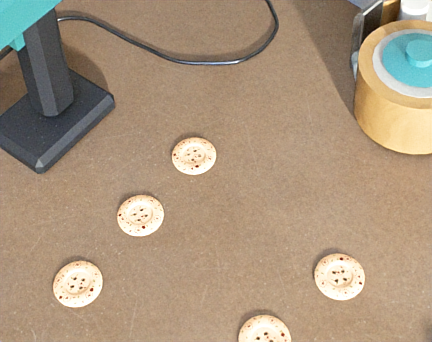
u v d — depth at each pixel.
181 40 0.775
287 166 0.676
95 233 0.643
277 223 0.641
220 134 0.701
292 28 0.778
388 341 0.575
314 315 0.591
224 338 0.583
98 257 0.629
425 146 0.662
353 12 0.788
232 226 0.642
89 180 0.676
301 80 0.736
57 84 0.672
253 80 0.738
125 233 0.642
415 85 0.644
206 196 0.661
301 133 0.697
